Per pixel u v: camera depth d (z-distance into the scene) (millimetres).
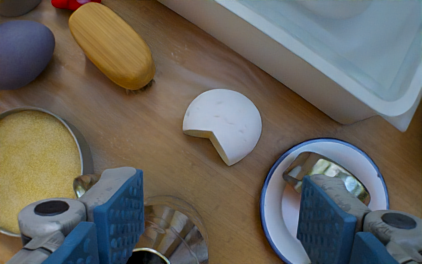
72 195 238
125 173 95
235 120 238
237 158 245
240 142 239
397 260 52
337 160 274
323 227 82
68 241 56
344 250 72
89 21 233
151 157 271
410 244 59
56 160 243
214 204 267
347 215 72
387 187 281
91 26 232
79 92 276
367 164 270
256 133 245
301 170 221
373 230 65
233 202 269
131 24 292
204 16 265
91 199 74
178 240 170
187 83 285
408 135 293
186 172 270
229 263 259
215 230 263
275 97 289
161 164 270
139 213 100
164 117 278
